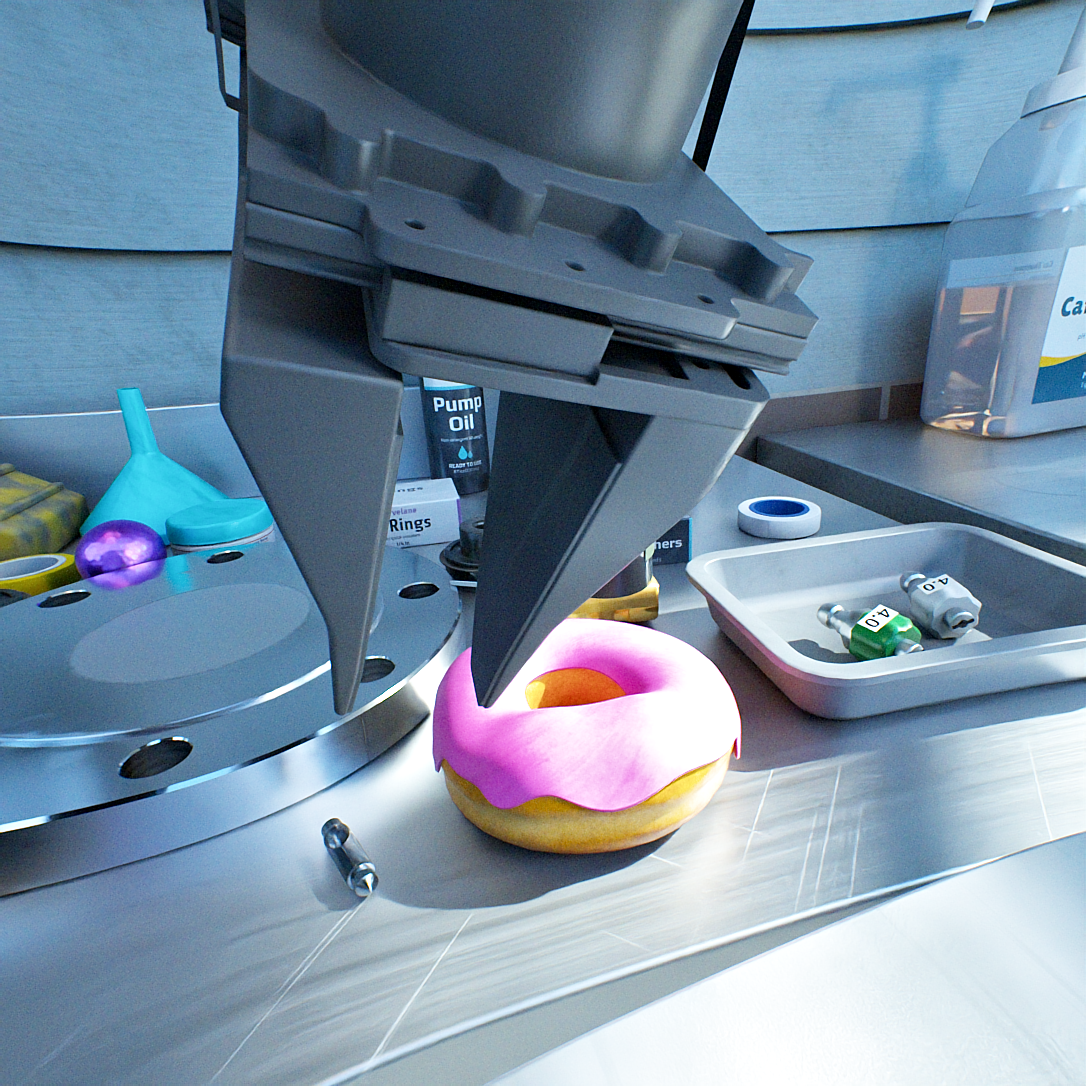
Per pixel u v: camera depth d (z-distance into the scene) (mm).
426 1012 168
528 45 86
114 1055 170
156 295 551
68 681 274
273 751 227
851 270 714
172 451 567
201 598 341
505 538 146
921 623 310
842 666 244
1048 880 159
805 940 145
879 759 243
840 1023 130
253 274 94
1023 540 448
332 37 97
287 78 81
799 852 206
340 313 95
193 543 424
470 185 89
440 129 89
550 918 189
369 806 233
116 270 541
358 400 88
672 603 364
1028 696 274
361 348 91
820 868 201
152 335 557
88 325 545
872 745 250
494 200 87
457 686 230
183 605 334
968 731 255
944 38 670
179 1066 165
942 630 306
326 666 276
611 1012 176
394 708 260
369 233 77
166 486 497
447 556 393
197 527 422
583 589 129
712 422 107
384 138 82
